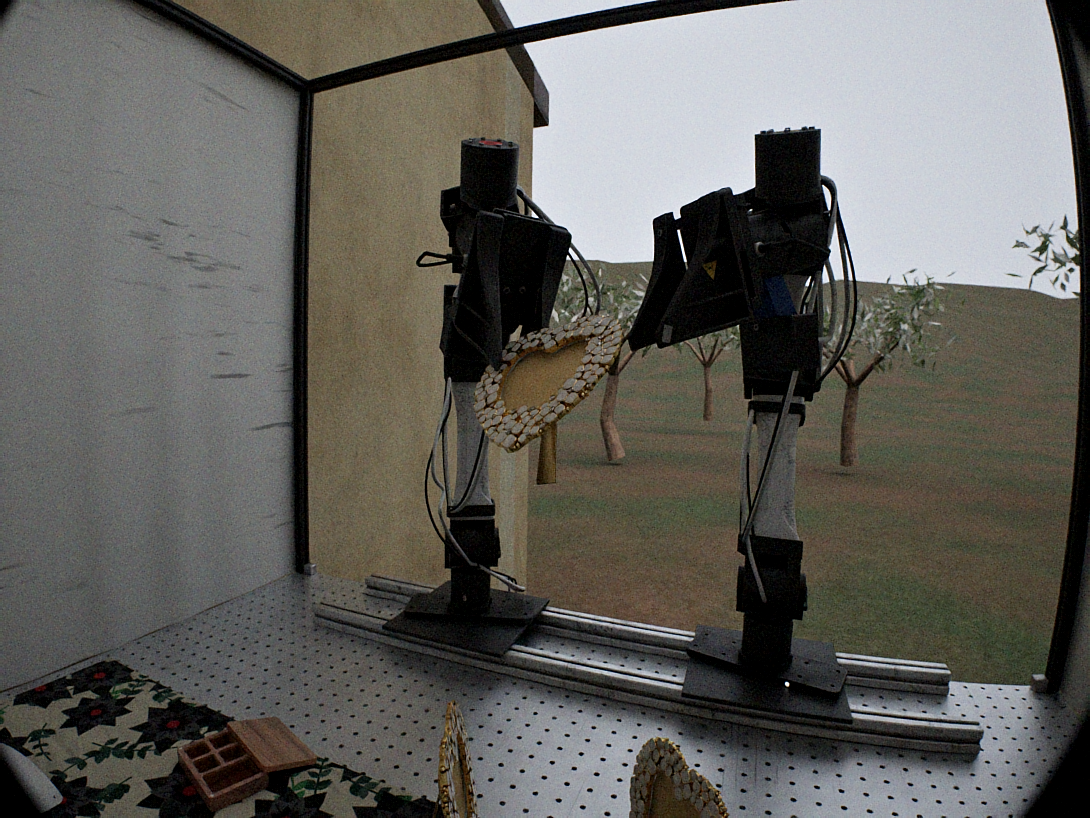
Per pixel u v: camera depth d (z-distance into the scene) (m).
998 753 0.530
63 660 0.673
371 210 1.472
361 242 1.440
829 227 0.503
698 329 0.436
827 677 0.649
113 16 0.701
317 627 0.869
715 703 0.647
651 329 0.470
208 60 0.867
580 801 0.518
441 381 1.826
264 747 0.545
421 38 1.649
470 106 1.950
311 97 1.068
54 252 0.666
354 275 1.419
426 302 1.731
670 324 0.427
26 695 0.588
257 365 1.005
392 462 1.592
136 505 0.788
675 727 0.637
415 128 1.645
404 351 1.631
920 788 0.501
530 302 0.501
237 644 0.795
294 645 0.806
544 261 0.477
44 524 0.660
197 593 0.886
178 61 0.812
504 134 2.216
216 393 0.923
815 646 0.749
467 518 0.812
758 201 0.559
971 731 0.539
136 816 0.443
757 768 0.559
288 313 1.073
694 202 0.459
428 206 1.726
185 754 0.522
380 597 0.994
